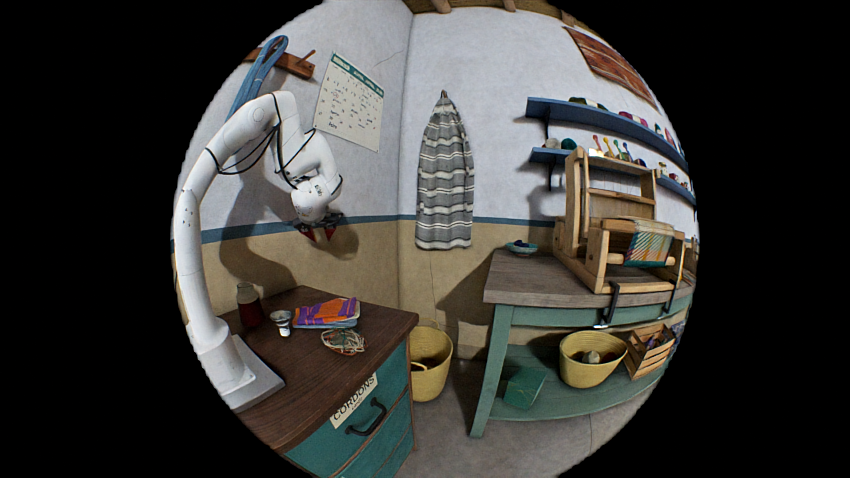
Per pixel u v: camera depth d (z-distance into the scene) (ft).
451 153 3.825
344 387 0.820
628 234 1.990
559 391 2.334
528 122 3.428
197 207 0.442
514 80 3.344
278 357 0.899
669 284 1.168
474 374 3.862
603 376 2.012
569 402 2.022
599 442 0.988
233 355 0.545
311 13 0.888
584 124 3.051
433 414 2.793
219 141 0.635
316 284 2.423
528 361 3.268
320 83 1.951
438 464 1.696
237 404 0.321
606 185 3.101
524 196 3.670
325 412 0.641
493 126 3.650
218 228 1.127
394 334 1.376
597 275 1.529
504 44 3.195
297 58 1.348
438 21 3.487
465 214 3.845
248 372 0.603
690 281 0.935
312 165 1.240
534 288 1.808
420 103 4.017
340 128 2.529
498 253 3.489
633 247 1.415
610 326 3.298
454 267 4.245
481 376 3.784
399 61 3.649
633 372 1.819
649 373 1.514
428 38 3.680
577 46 2.494
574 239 2.322
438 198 3.958
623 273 2.046
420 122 4.077
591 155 2.089
